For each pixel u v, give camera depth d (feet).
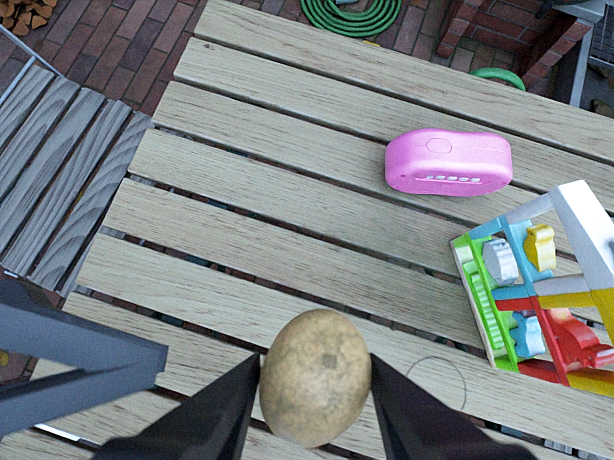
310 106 1.508
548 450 1.236
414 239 1.392
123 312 1.282
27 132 2.167
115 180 2.119
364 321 1.311
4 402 0.269
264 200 1.403
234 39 1.569
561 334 0.919
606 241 0.756
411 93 1.543
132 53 4.147
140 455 0.261
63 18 4.218
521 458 0.256
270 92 1.515
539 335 1.083
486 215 1.428
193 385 1.236
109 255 1.327
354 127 1.493
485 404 1.262
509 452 0.262
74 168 2.126
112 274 1.312
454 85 1.562
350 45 1.587
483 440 0.305
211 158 1.434
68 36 4.180
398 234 1.394
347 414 0.394
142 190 1.391
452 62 4.306
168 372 1.242
